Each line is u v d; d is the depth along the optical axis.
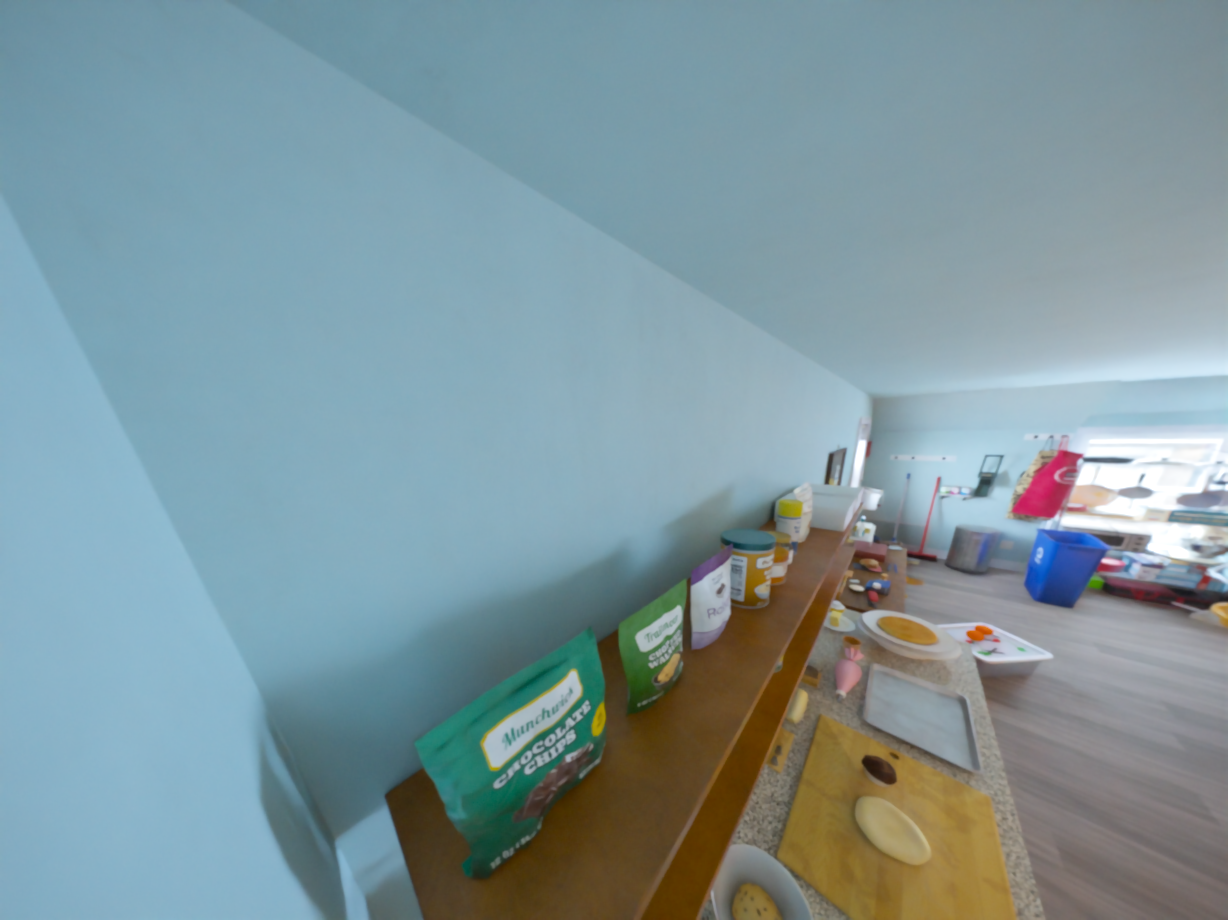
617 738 0.351
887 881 0.610
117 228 0.162
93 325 0.162
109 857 0.078
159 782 0.103
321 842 0.242
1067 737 1.554
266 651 0.229
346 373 0.236
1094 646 2.154
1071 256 0.491
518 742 0.240
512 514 0.360
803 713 0.971
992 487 3.219
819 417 1.488
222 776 0.141
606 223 0.372
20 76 0.140
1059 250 0.471
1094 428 2.908
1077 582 2.514
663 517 0.603
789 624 0.540
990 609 2.614
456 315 0.284
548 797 0.262
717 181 0.315
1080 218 0.396
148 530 0.158
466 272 0.284
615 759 0.328
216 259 0.186
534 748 0.254
